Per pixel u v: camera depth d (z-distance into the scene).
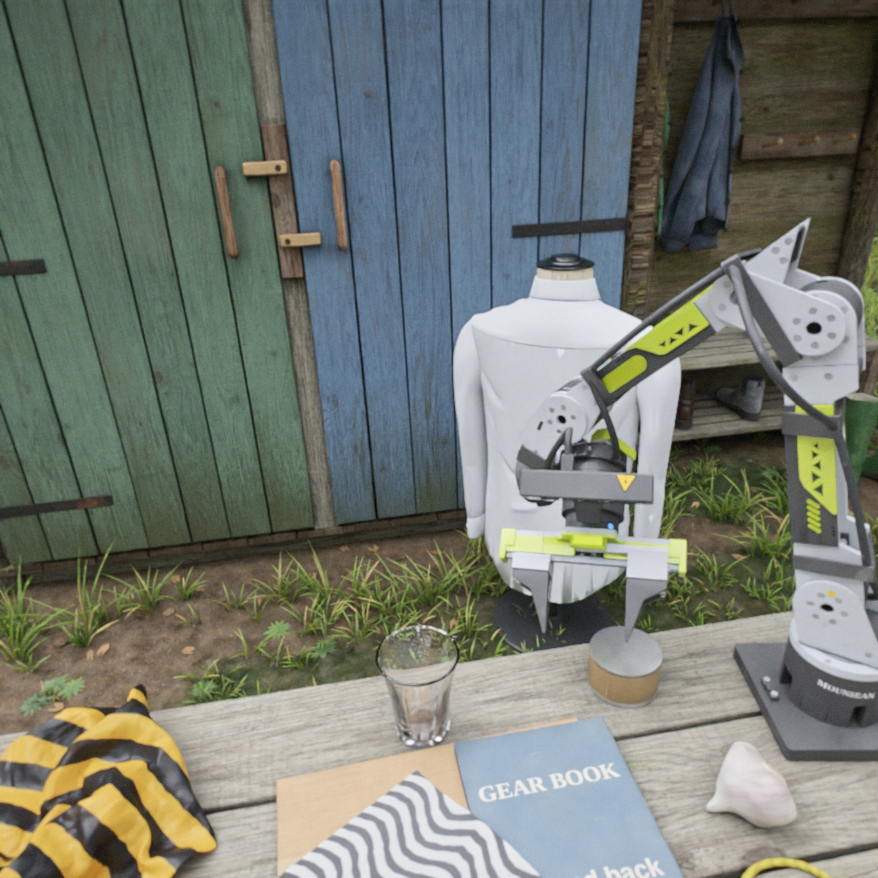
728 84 2.363
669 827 0.585
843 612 0.618
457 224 1.879
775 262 0.545
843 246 2.822
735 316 0.574
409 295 1.939
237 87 1.655
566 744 0.643
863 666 0.628
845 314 0.532
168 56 1.606
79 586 1.969
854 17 2.507
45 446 1.943
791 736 0.644
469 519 1.878
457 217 1.872
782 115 2.616
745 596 1.988
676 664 0.754
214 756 0.671
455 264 1.925
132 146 1.670
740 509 2.343
